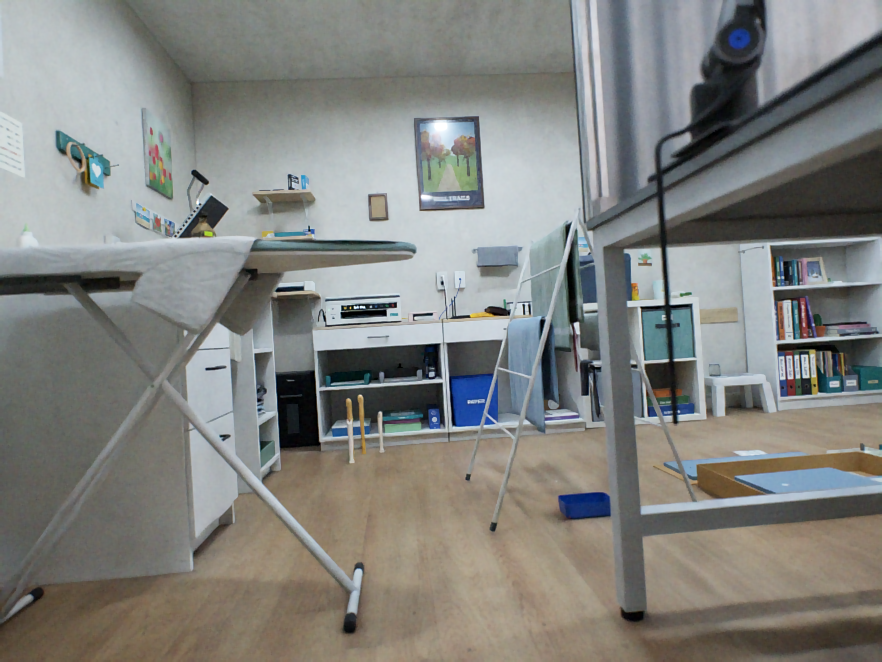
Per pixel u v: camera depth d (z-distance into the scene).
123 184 2.559
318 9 2.857
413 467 2.601
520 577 1.374
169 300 1.117
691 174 0.787
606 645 1.059
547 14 3.032
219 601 1.345
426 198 3.645
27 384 1.509
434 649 1.082
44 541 1.221
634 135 1.221
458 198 3.661
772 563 1.364
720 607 1.172
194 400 1.592
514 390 2.207
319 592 1.360
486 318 3.159
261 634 1.179
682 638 1.067
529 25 3.130
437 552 1.564
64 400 1.515
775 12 1.264
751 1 0.740
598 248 1.164
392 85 3.646
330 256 1.247
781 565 1.350
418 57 3.412
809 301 3.821
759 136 0.638
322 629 1.183
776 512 1.168
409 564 1.494
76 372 1.519
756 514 1.164
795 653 0.998
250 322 1.478
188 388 1.552
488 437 3.198
